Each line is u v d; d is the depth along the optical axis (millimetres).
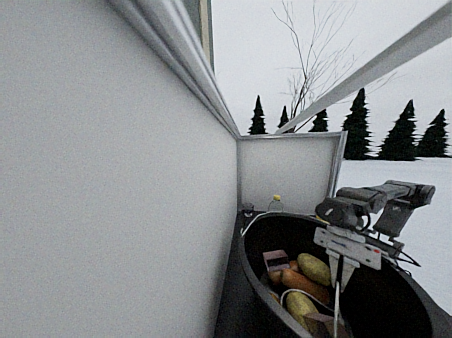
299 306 274
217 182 291
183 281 141
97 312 60
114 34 66
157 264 100
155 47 90
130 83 75
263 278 384
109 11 63
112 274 66
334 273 250
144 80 85
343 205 248
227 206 439
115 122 67
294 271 368
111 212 66
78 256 53
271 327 232
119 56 69
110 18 64
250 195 835
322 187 734
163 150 105
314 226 385
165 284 110
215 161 271
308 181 741
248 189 827
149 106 90
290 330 153
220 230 330
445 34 106
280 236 428
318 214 275
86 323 56
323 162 700
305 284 321
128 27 74
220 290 340
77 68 52
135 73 78
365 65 154
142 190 85
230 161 498
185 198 143
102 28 61
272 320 216
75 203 52
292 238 421
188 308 154
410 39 111
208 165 224
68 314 50
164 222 107
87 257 56
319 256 374
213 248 264
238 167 774
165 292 110
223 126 352
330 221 250
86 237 56
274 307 175
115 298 68
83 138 54
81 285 54
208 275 232
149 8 66
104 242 63
